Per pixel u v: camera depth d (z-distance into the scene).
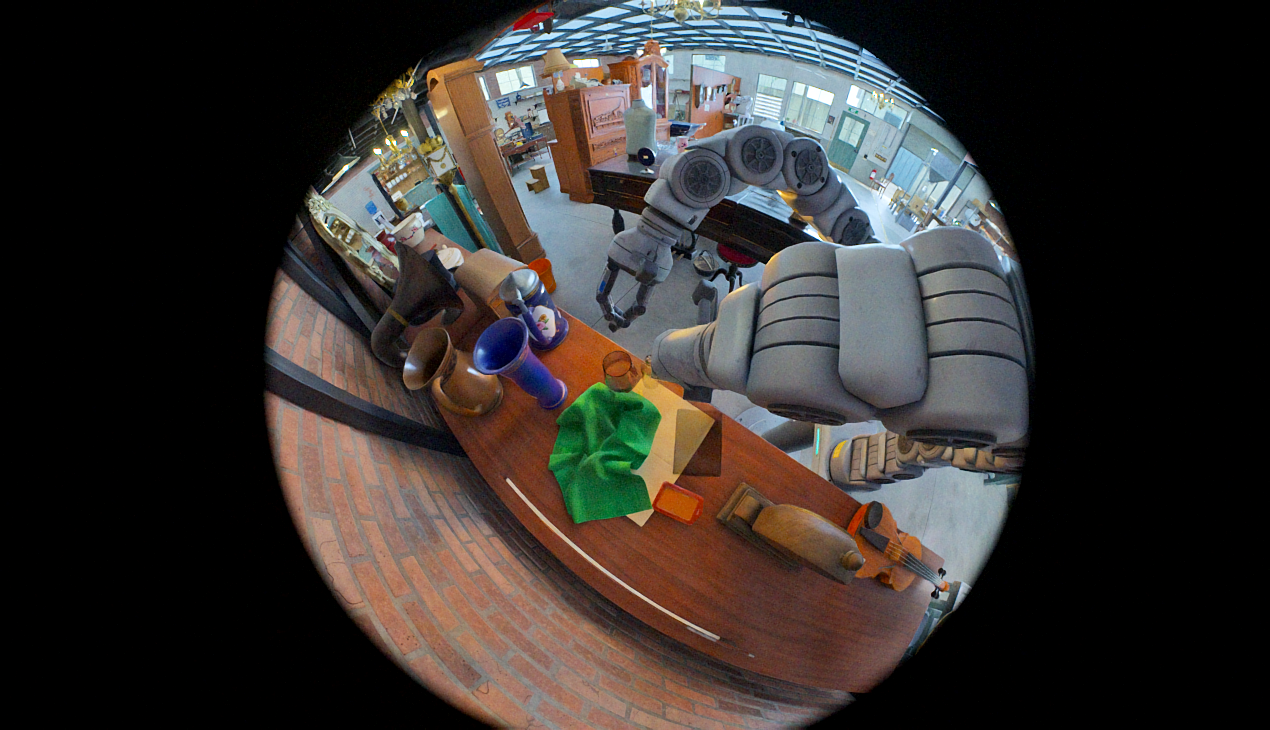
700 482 0.482
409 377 0.359
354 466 0.214
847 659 0.210
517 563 0.408
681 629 0.331
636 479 0.481
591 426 0.525
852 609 0.289
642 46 3.347
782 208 1.083
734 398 1.561
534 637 0.233
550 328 0.588
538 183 3.182
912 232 3.249
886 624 0.230
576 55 3.579
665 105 2.453
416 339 0.391
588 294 2.017
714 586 0.375
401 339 0.644
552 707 0.110
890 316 0.059
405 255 0.343
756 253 1.292
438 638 0.116
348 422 0.251
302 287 0.222
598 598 0.475
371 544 0.148
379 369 0.510
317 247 0.262
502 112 3.841
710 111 4.467
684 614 0.348
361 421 0.283
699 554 0.411
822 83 2.780
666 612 0.351
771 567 0.383
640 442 0.506
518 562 0.414
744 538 0.420
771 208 1.072
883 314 0.061
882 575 0.301
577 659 0.230
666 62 1.725
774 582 0.365
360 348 0.455
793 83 3.331
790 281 0.097
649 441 0.520
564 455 0.500
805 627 0.294
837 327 0.078
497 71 2.624
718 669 0.333
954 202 2.482
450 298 0.467
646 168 1.279
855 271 0.071
